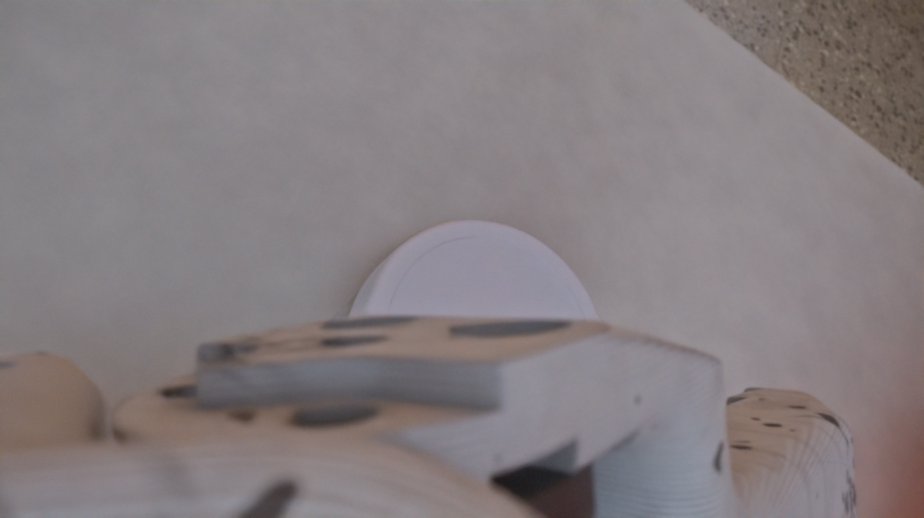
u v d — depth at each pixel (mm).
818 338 261
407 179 213
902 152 1686
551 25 258
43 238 167
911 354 280
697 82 281
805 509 55
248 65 204
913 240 304
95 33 189
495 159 228
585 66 259
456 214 216
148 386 166
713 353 239
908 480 256
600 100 256
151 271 175
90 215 173
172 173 185
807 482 56
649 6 284
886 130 1689
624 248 238
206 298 178
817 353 259
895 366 273
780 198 278
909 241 303
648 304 234
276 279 187
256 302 183
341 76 215
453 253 148
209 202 186
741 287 254
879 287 285
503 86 240
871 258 289
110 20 191
